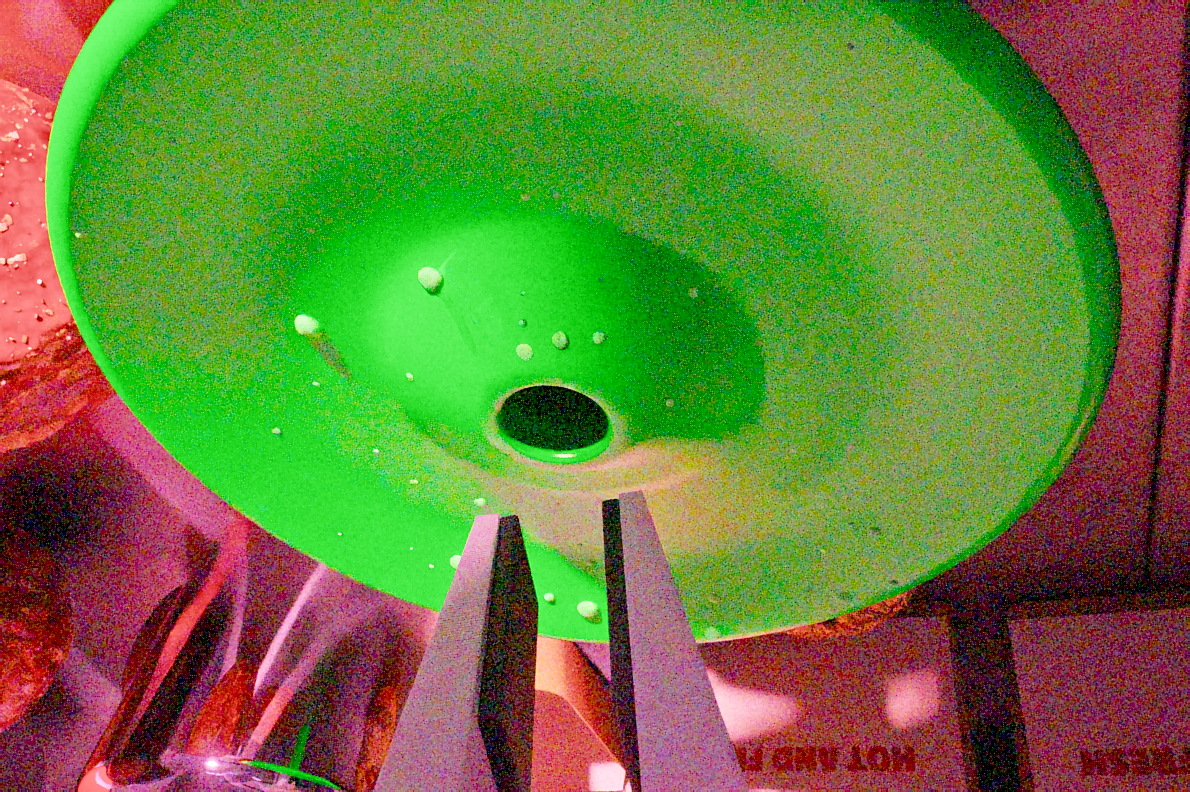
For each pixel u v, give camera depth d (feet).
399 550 0.641
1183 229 0.663
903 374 0.482
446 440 0.551
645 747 0.253
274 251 0.478
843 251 0.435
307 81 0.404
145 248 0.476
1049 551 0.925
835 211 0.420
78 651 1.327
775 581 0.613
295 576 0.861
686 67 0.379
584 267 0.448
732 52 0.369
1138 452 0.816
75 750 1.593
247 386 0.551
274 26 0.382
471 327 0.469
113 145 0.429
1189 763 0.829
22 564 1.018
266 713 0.775
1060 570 0.944
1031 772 0.878
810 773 0.905
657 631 0.295
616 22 0.367
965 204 0.398
